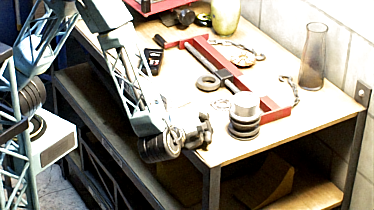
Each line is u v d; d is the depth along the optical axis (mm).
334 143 2444
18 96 2039
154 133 1823
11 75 1858
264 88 2320
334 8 2246
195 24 2651
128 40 1764
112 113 2819
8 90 1902
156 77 2365
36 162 2102
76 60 4200
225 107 2228
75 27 2632
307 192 2462
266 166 2450
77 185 3323
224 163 2032
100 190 2981
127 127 2748
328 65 2354
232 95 2286
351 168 2355
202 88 2291
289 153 2631
